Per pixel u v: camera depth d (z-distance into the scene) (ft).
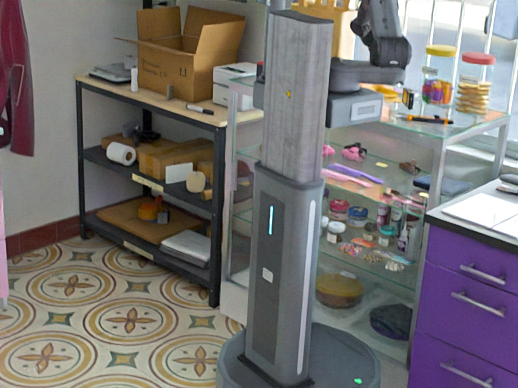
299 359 8.025
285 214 7.512
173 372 9.688
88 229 13.184
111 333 10.420
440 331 8.238
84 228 12.985
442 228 7.847
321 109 7.177
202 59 10.838
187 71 10.850
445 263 8.003
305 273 7.674
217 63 11.076
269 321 8.027
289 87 7.203
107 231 12.447
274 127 7.480
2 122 11.466
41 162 12.163
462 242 7.815
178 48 11.967
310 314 7.915
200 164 11.656
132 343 10.228
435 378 8.423
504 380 7.867
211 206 10.699
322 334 9.131
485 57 8.692
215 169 10.461
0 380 9.347
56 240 12.762
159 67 11.196
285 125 7.347
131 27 12.697
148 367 9.756
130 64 11.966
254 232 7.962
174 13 11.777
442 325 8.204
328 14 9.667
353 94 7.488
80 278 11.749
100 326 10.560
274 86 7.369
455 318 8.078
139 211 12.615
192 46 11.875
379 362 8.679
